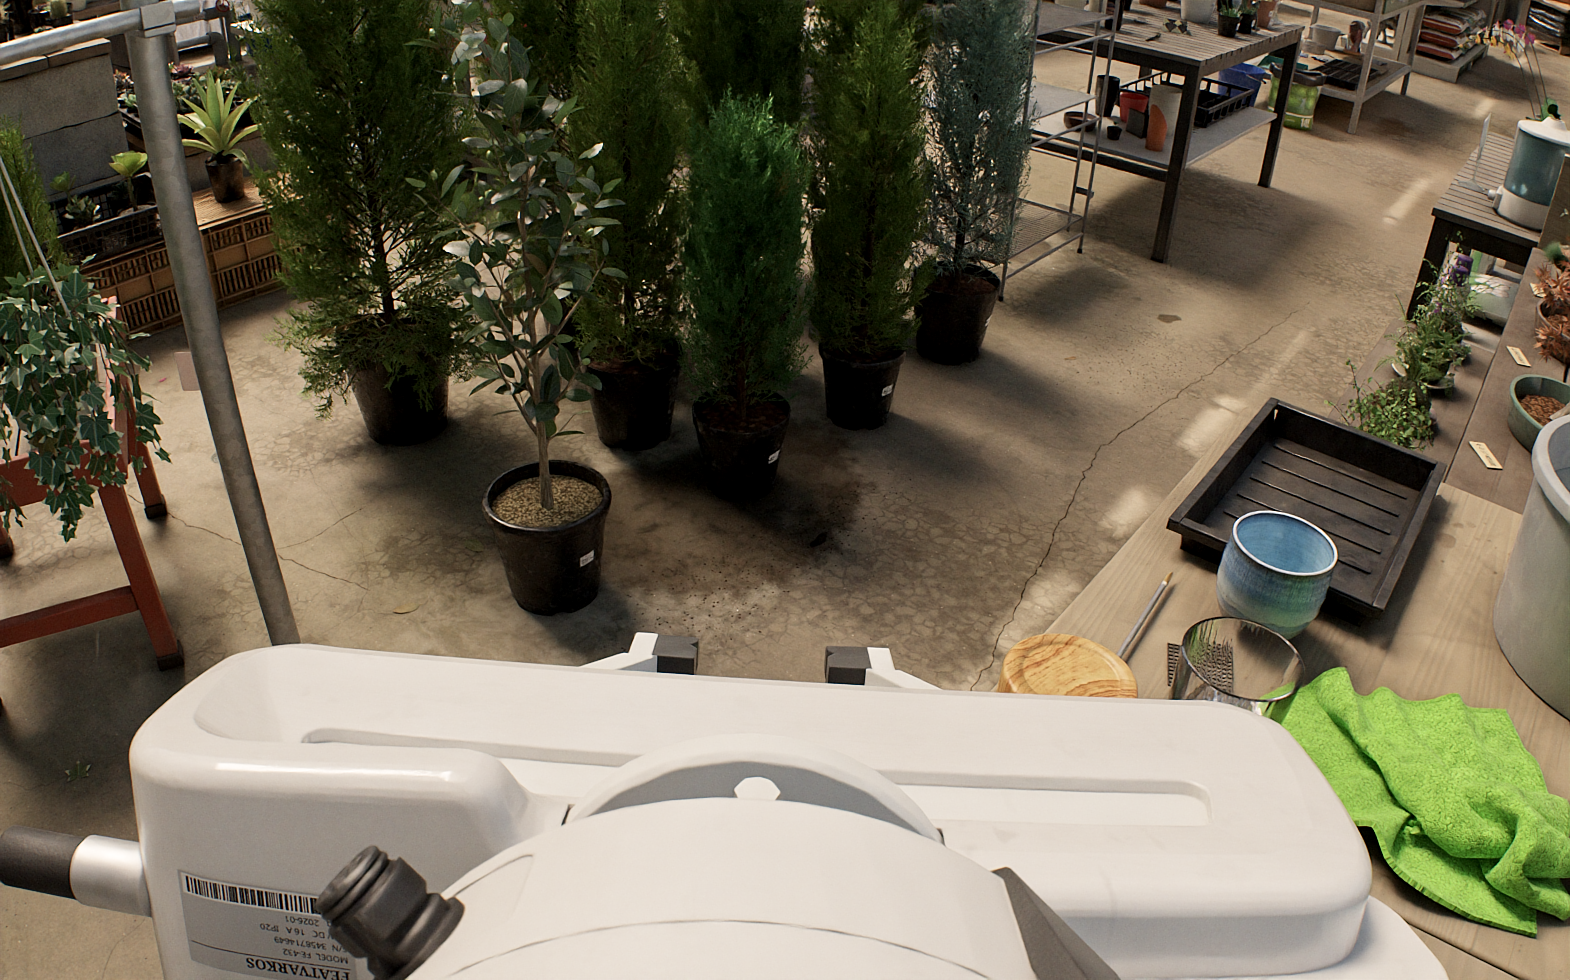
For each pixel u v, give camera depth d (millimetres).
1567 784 744
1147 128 3818
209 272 3119
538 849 105
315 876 141
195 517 2324
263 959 144
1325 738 782
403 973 94
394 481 2464
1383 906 162
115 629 2012
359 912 94
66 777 1699
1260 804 167
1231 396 2932
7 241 1504
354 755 144
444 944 95
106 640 1984
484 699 190
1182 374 3024
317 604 2105
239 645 1997
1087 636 881
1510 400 1310
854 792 147
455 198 1706
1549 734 789
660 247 2396
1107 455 2653
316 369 2379
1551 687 808
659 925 86
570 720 185
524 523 2015
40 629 1769
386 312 2482
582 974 81
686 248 2201
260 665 192
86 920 1476
